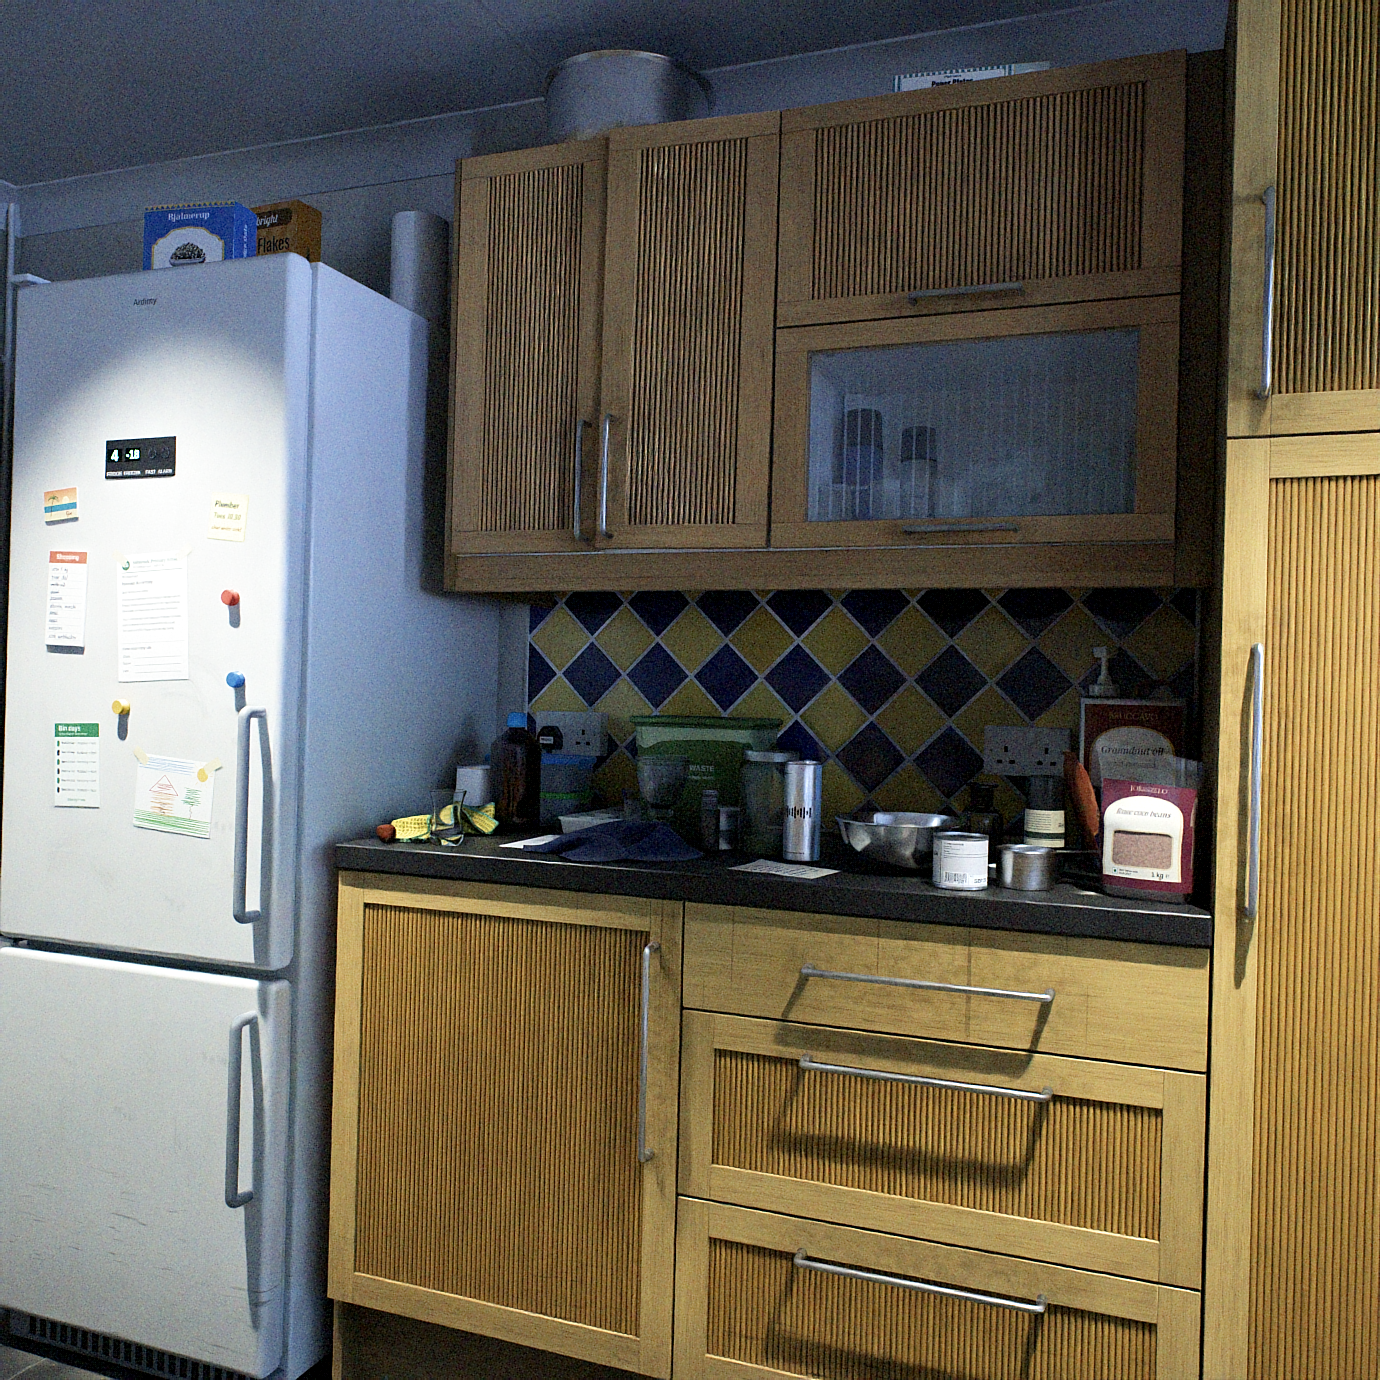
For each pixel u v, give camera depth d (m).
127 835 1.972
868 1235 1.616
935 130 1.814
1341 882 1.428
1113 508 2.038
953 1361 1.579
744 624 2.321
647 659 2.392
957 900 1.568
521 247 2.063
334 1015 2.006
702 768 2.063
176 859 1.935
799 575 1.895
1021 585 1.774
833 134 1.871
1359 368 1.426
